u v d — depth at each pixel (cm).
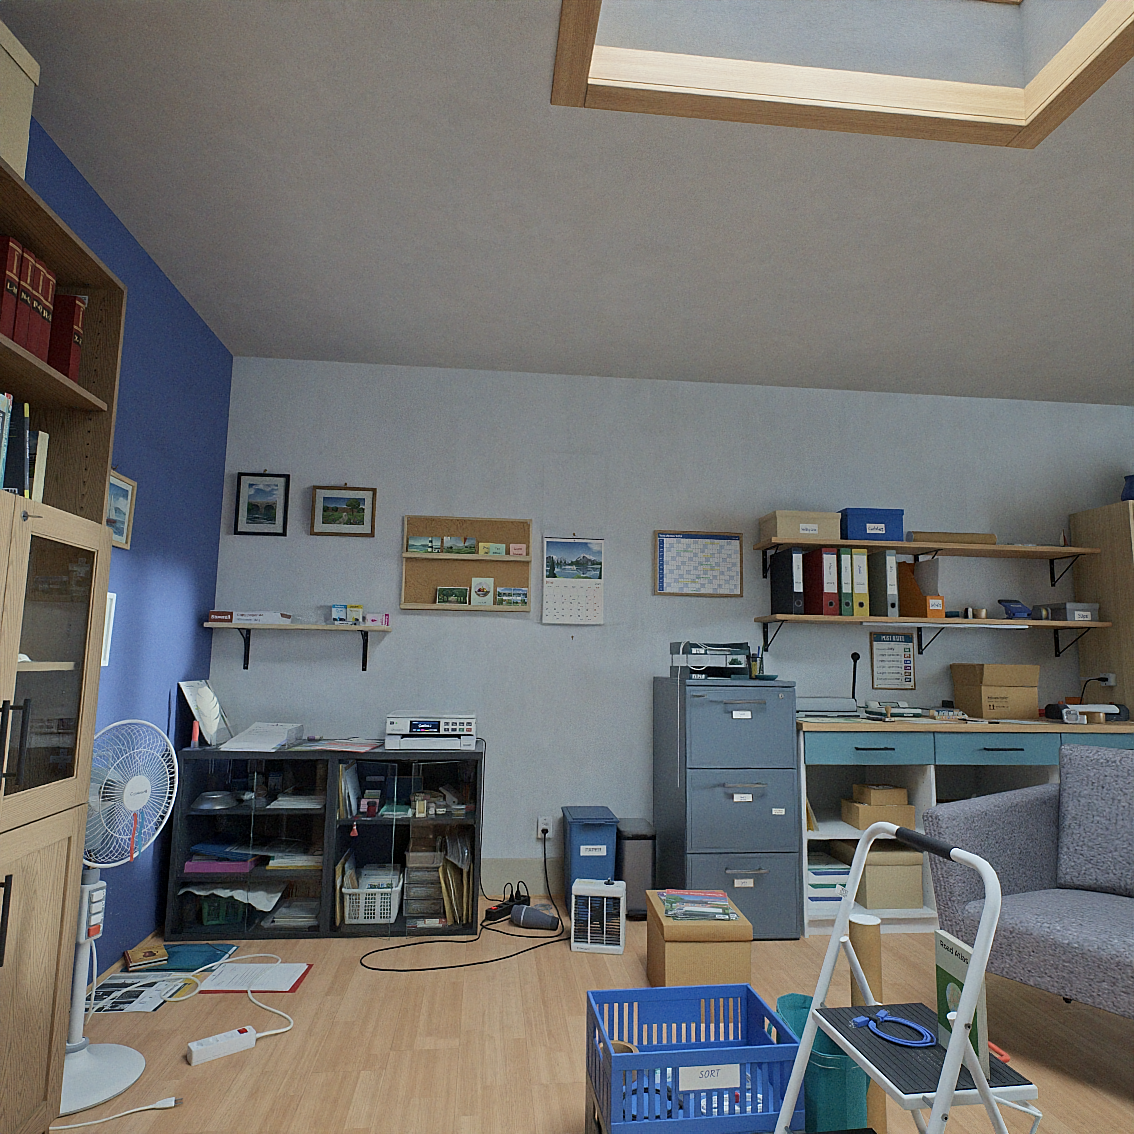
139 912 287.2
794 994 186.3
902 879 321.2
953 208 242.4
